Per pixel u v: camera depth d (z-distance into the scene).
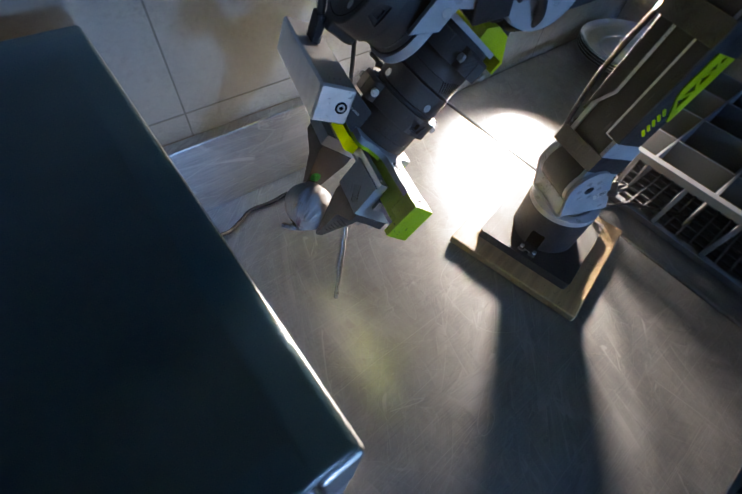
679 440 0.444
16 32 0.329
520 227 0.553
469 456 0.418
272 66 0.503
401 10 0.226
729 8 0.313
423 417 0.437
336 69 0.241
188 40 0.418
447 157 0.688
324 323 0.492
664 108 0.368
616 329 0.519
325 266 0.540
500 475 0.410
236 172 0.559
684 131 0.691
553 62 0.903
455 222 0.604
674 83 0.347
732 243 0.613
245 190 0.596
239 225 0.569
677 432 0.449
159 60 0.414
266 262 0.536
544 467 0.418
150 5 0.375
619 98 0.396
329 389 0.446
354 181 0.303
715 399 0.475
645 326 0.525
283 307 0.500
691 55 0.334
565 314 0.516
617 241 0.607
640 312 0.537
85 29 0.357
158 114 0.453
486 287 0.541
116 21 0.367
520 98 0.809
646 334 0.518
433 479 0.403
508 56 0.846
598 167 0.426
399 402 0.444
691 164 0.623
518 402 0.455
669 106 0.367
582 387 0.471
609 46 0.918
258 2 0.436
